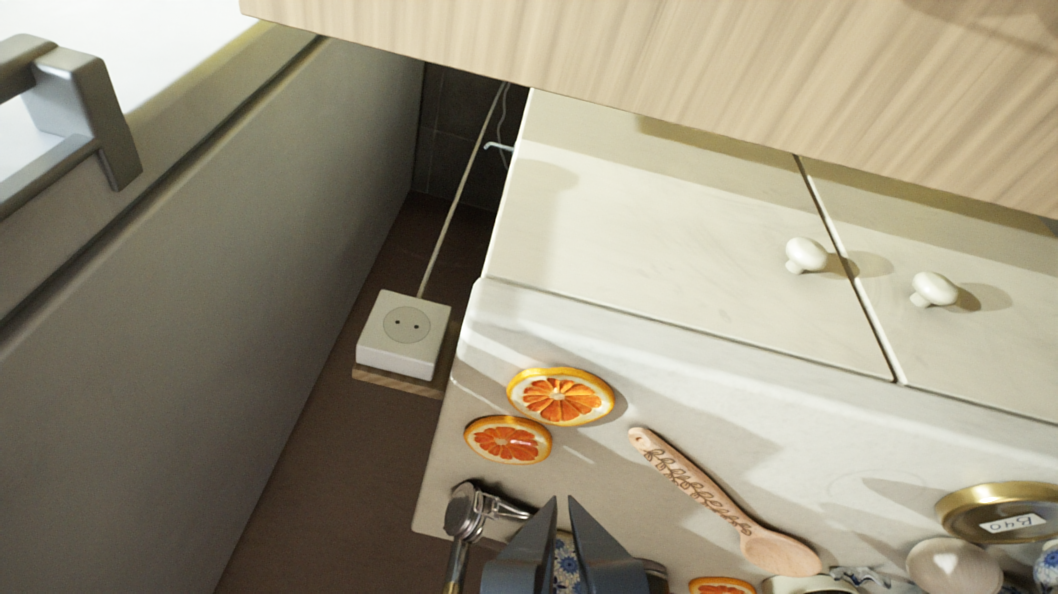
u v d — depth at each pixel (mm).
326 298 870
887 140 341
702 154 543
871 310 423
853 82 319
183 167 407
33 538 340
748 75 326
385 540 832
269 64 479
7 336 287
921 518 418
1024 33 288
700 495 415
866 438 354
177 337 447
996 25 288
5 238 264
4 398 289
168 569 550
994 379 395
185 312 450
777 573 508
